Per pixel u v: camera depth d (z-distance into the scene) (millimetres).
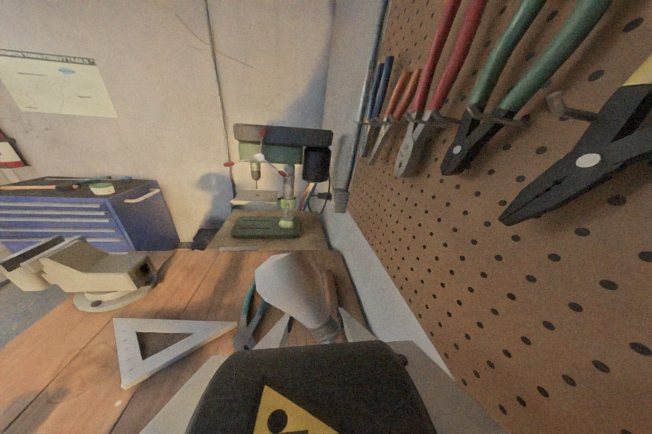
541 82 123
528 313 141
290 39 1139
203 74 1191
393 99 307
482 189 178
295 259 186
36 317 1187
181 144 1399
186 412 55
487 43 179
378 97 347
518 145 151
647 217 95
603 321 107
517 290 148
